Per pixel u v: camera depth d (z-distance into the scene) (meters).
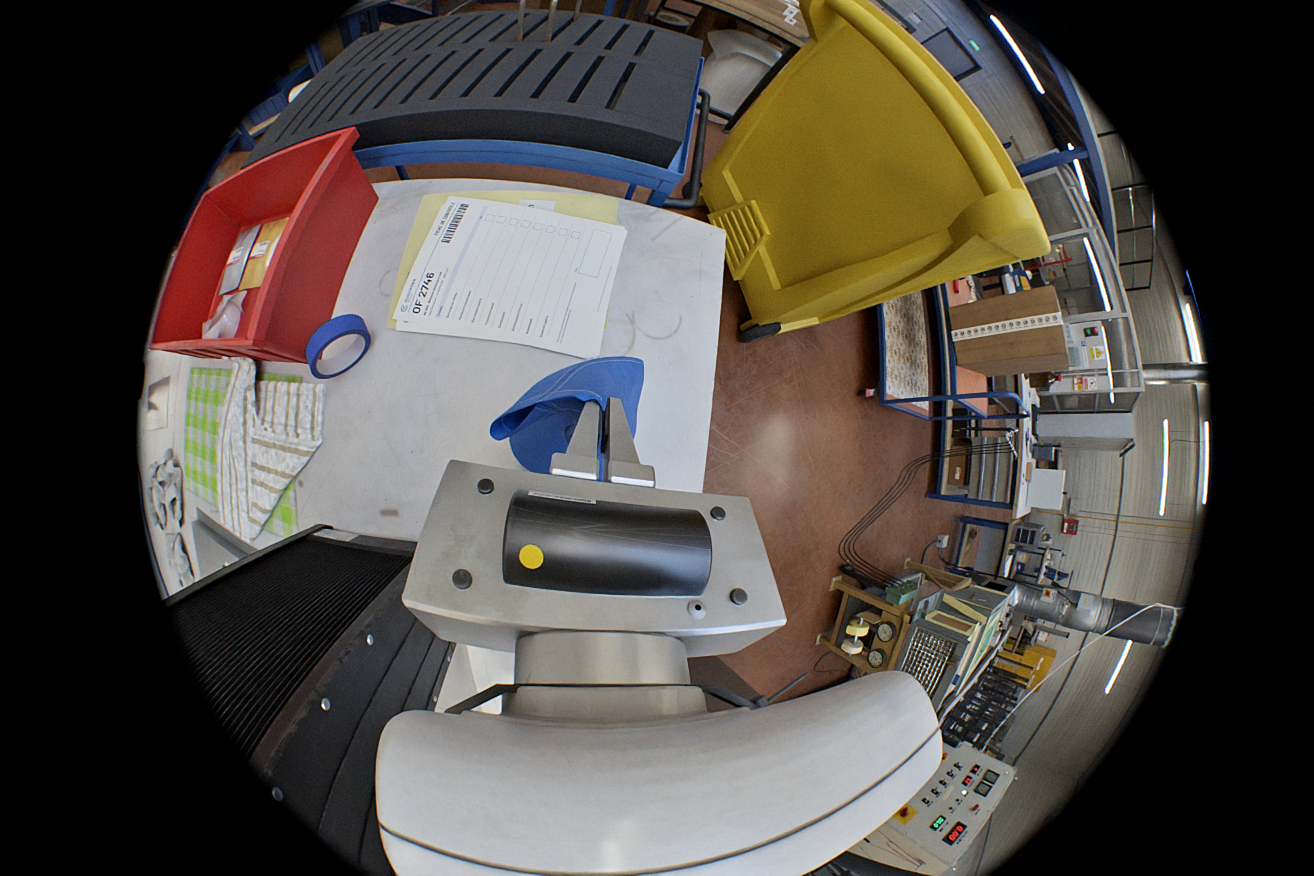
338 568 0.207
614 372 0.278
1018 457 1.360
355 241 0.271
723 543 0.117
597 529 0.090
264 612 0.084
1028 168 1.382
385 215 0.294
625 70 0.306
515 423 0.230
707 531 0.101
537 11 0.214
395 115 0.180
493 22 0.194
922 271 0.721
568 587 0.085
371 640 0.137
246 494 0.198
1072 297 2.977
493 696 0.057
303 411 0.259
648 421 0.454
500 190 0.362
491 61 0.217
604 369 0.255
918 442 2.066
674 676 0.075
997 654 1.719
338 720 0.066
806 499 1.636
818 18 0.277
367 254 0.291
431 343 0.346
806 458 1.630
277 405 0.234
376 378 0.317
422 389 0.344
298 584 0.144
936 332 2.238
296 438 0.254
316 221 0.169
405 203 0.305
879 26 0.188
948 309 1.141
